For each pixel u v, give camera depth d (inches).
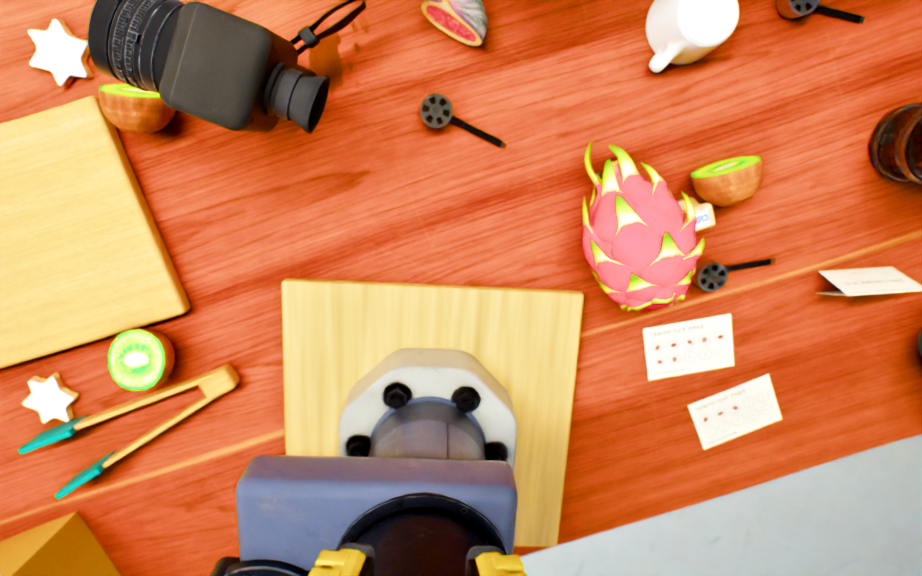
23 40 17.80
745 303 21.00
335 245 19.87
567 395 21.12
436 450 16.01
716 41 16.73
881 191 20.10
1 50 17.86
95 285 19.20
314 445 21.25
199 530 22.64
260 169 19.11
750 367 21.68
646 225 16.63
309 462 14.43
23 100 18.25
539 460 21.77
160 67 11.95
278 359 20.89
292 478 13.75
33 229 18.63
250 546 13.82
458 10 16.54
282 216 19.55
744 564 68.40
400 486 13.74
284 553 13.91
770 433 22.46
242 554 13.94
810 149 19.63
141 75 12.12
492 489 13.85
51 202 18.43
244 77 11.77
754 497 65.95
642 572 68.07
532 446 21.61
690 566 68.14
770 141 19.51
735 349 21.46
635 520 23.26
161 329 20.43
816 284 20.92
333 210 19.56
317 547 13.89
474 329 20.31
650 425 22.16
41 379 20.66
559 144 19.27
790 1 17.61
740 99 19.11
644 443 22.36
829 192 20.04
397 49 18.31
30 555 20.02
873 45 18.80
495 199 19.67
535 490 22.10
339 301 19.85
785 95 19.13
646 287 16.88
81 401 21.03
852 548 68.41
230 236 19.66
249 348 20.74
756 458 22.73
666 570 68.14
